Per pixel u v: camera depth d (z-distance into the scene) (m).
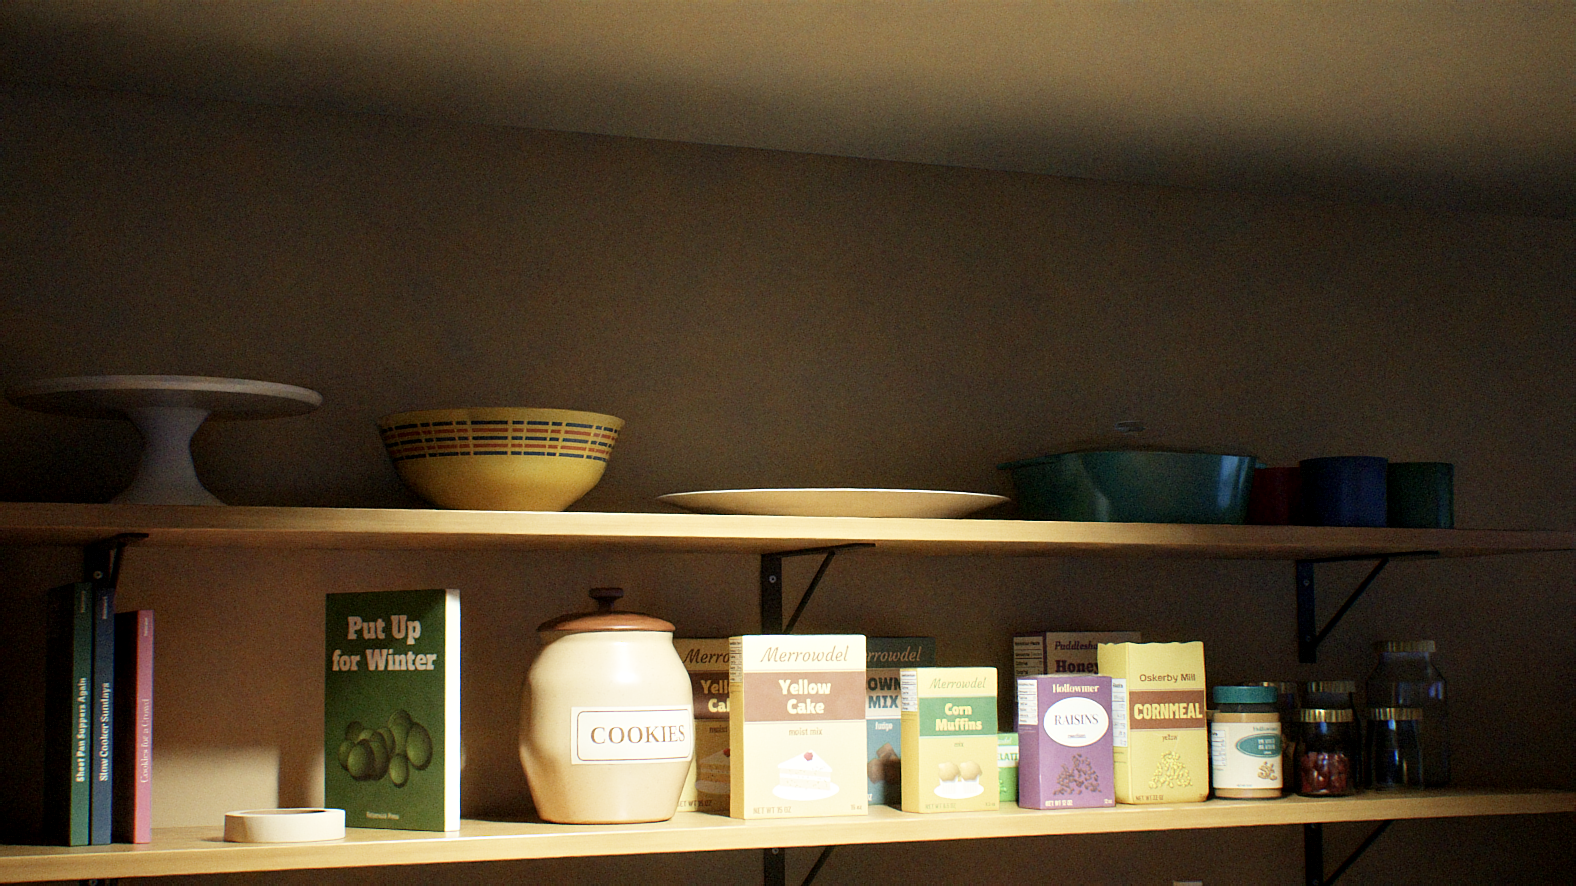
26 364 2.275
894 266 2.686
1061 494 2.535
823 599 2.611
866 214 2.677
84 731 2.066
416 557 2.420
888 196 2.691
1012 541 2.375
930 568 2.670
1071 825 2.373
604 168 2.547
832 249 2.654
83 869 1.969
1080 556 2.723
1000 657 2.698
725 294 2.594
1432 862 2.931
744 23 2.115
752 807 2.317
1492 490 3.024
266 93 2.353
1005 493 2.720
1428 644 2.802
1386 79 2.344
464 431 2.204
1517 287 3.072
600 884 2.472
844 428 2.640
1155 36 2.174
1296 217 2.931
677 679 2.296
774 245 2.624
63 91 2.313
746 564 2.575
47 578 2.265
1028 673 2.643
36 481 2.269
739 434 2.586
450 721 2.197
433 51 2.200
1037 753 2.423
